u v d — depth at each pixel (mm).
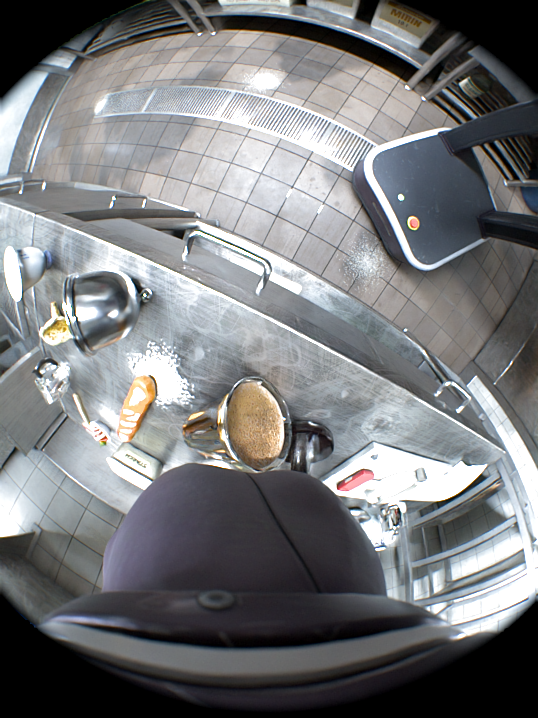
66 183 525
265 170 706
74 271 188
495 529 212
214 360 228
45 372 239
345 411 245
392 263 839
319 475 337
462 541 450
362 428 259
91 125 469
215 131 607
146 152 650
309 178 706
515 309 716
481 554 291
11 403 207
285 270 714
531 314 582
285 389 237
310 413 252
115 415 336
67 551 166
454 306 873
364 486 299
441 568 412
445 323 932
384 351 338
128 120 515
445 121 365
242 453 176
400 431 257
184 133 607
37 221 147
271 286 312
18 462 227
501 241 608
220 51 288
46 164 539
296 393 238
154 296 197
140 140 605
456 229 500
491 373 820
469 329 916
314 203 762
